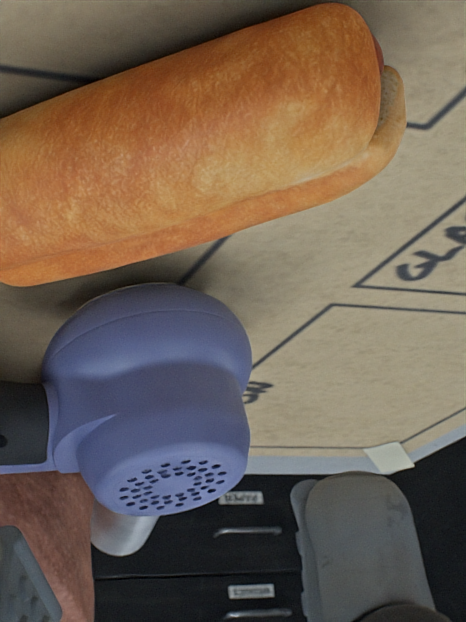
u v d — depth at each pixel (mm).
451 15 367
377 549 134
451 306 601
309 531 138
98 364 484
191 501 512
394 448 852
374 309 593
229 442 482
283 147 333
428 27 371
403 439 834
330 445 828
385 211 491
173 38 362
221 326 497
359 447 842
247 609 2326
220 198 350
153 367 483
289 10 355
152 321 484
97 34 356
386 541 134
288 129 330
